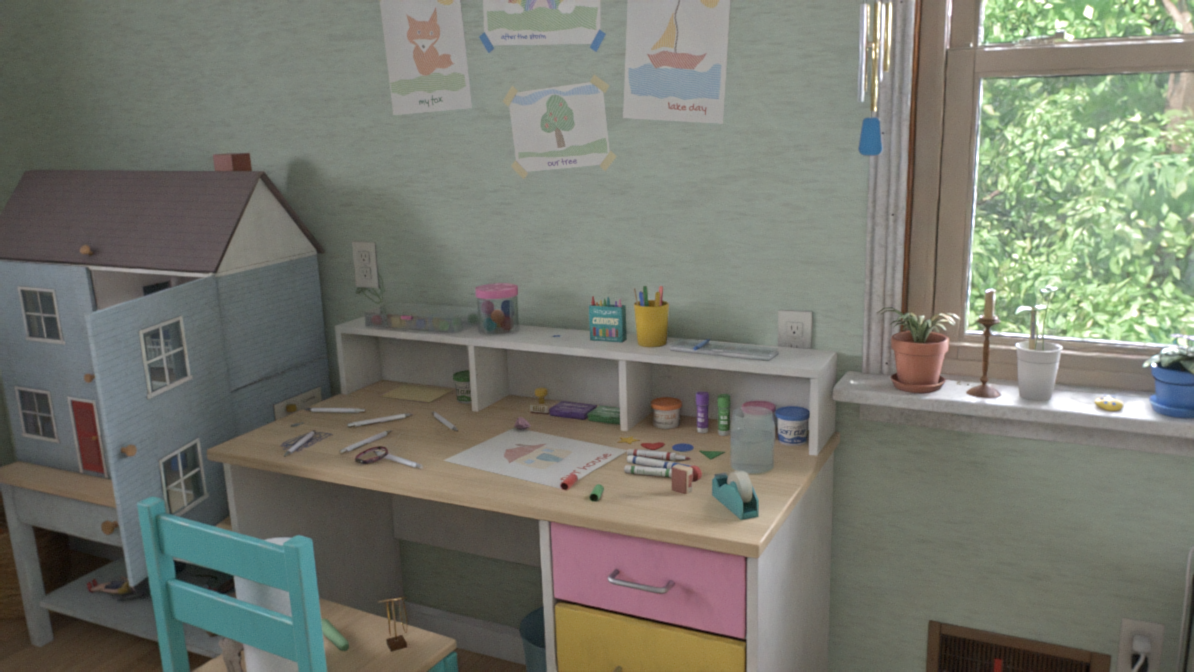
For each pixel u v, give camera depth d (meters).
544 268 2.195
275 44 2.376
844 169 1.858
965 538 1.923
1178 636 1.794
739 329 2.027
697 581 1.583
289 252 2.334
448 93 2.197
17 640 2.670
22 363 2.478
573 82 2.059
